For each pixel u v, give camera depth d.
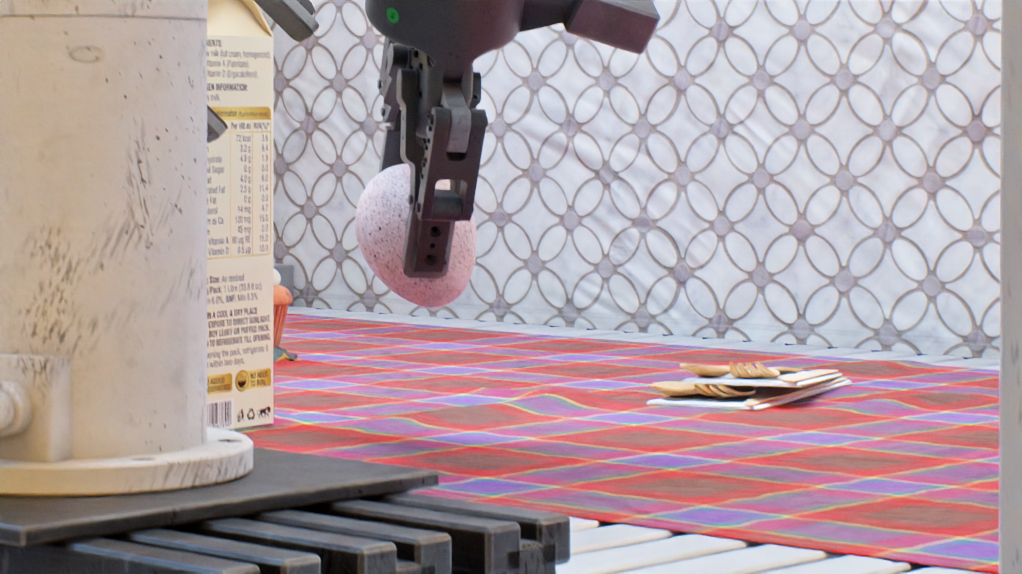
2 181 0.883
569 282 2.088
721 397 1.554
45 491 0.865
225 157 1.409
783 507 1.147
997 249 1.824
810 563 1.013
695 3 2.000
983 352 1.832
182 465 0.881
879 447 1.348
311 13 1.349
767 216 1.957
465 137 1.258
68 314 0.880
